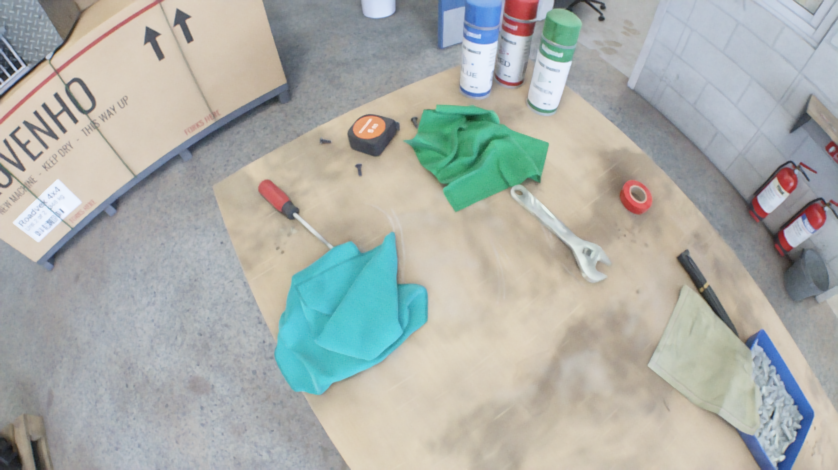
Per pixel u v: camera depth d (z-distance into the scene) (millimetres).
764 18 978
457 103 701
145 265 1508
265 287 519
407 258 539
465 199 585
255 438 1142
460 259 536
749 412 336
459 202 582
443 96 712
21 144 963
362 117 636
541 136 655
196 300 1422
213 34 1407
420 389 446
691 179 1704
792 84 1016
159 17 1144
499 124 671
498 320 489
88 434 1042
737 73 1305
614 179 605
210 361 1288
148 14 1093
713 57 1397
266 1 2893
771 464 288
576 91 2041
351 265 521
